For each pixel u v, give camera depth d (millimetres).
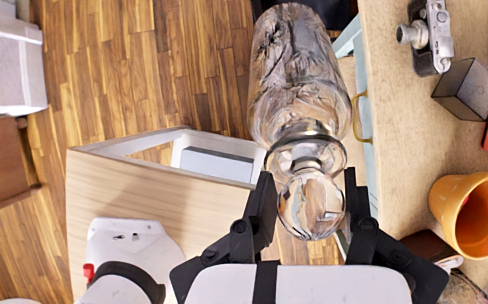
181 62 1182
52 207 1263
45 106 1148
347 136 861
